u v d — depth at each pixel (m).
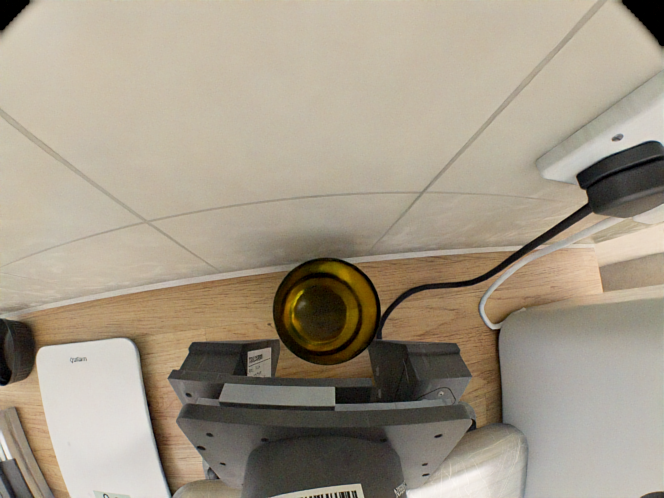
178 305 0.241
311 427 0.071
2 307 0.176
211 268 0.219
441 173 0.106
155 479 0.205
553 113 0.059
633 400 0.102
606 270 0.966
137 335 0.234
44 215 0.073
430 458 0.087
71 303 0.226
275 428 0.072
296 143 0.078
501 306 0.277
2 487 0.133
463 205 0.146
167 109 0.051
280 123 0.067
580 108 0.052
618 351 0.119
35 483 0.178
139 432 0.208
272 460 0.070
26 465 0.179
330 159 0.090
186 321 0.241
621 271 0.871
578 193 0.123
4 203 0.053
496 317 0.275
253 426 0.071
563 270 0.296
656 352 0.088
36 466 0.192
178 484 0.223
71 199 0.072
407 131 0.076
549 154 0.083
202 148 0.071
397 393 0.116
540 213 0.164
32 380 0.210
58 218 0.080
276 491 0.061
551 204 0.145
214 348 0.102
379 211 0.147
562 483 0.156
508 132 0.073
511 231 0.213
